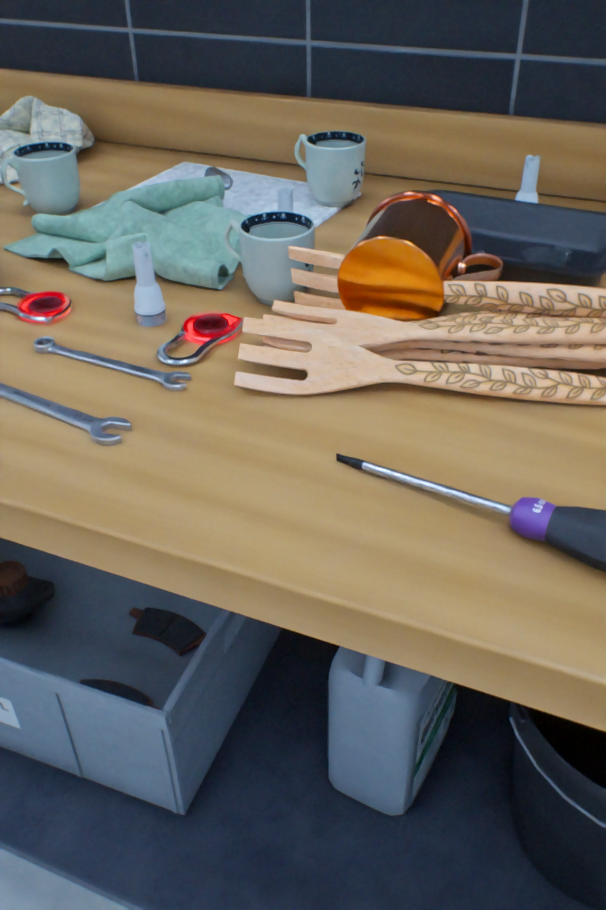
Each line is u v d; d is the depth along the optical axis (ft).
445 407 1.998
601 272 2.293
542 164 3.073
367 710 3.129
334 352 2.039
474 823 3.461
